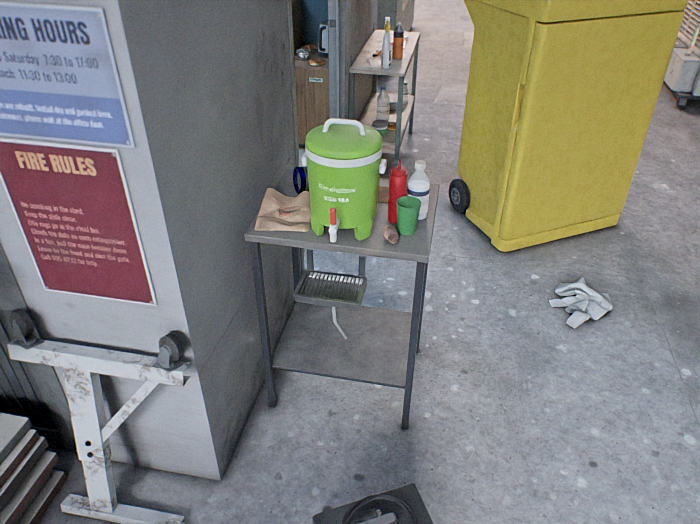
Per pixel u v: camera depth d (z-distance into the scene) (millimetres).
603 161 2945
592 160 2910
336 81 3125
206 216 1537
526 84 2548
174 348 1459
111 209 1312
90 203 1313
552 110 2631
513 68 2633
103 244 1380
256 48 1756
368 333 2202
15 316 1538
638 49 2633
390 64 3250
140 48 1127
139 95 1143
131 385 1699
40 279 1505
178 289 1429
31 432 1730
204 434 1773
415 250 1643
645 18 2553
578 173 2922
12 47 1121
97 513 1778
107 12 1050
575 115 2702
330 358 2089
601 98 2707
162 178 1276
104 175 1259
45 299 1548
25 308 1577
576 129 2752
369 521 1463
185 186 1392
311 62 3731
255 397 2193
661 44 2671
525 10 2452
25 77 1155
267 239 1695
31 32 1095
